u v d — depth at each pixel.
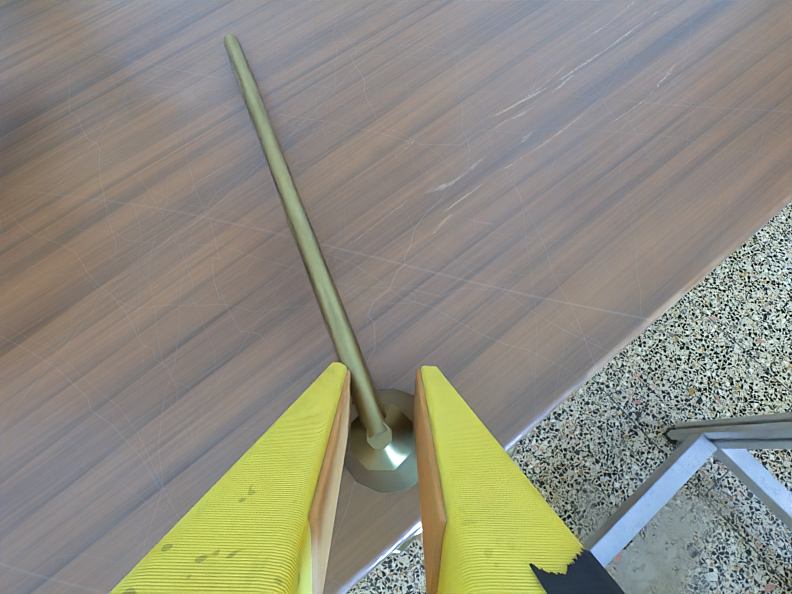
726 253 0.137
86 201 0.151
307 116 0.161
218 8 0.182
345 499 0.116
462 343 0.130
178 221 0.147
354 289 0.137
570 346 0.128
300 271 0.139
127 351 0.132
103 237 0.146
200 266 0.141
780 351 0.969
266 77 0.168
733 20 0.170
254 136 0.158
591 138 0.153
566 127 0.155
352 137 0.157
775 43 0.166
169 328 0.134
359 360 0.098
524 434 0.121
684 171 0.148
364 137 0.157
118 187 0.153
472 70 0.166
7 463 0.122
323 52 0.171
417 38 0.172
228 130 0.160
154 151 0.158
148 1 0.185
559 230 0.141
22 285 0.141
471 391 0.125
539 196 0.146
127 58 0.174
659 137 0.153
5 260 0.144
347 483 0.118
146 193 0.152
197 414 0.125
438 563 0.056
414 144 0.155
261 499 0.054
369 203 0.147
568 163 0.150
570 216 0.143
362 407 0.092
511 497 0.056
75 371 0.131
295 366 0.129
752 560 0.836
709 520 0.861
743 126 0.153
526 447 0.918
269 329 0.133
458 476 0.060
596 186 0.147
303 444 0.066
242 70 0.155
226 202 0.149
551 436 0.924
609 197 0.145
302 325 0.133
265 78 0.168
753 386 0.946
